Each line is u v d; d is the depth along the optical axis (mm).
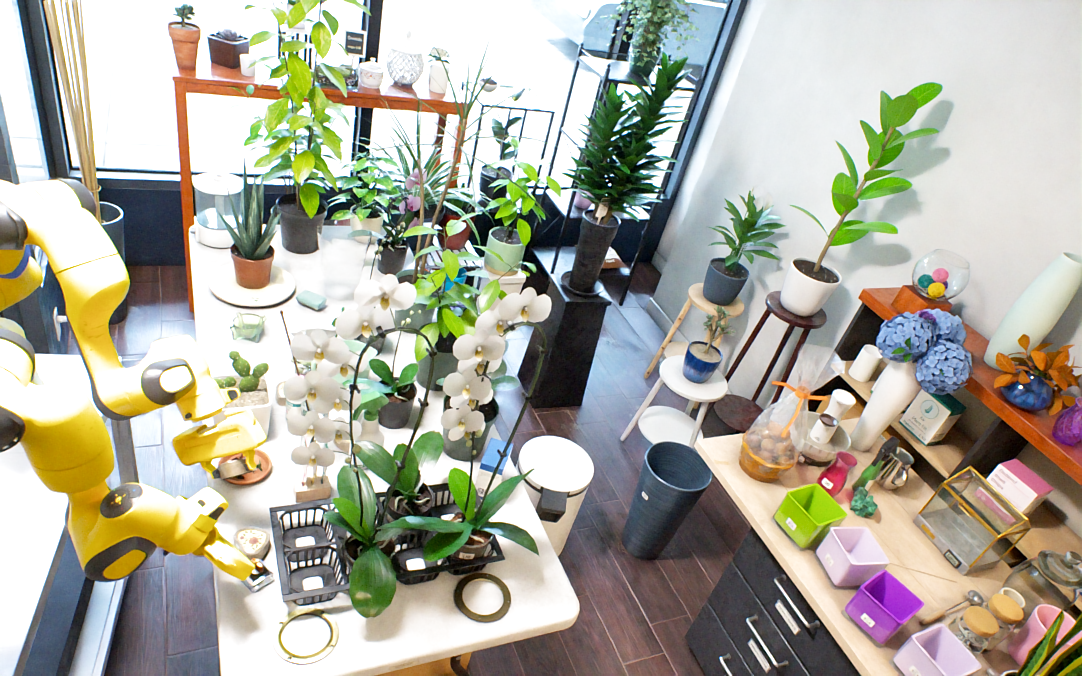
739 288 3330
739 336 3606
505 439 3177
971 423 2524
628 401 3585
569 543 2796
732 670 2278
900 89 2718
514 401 3394
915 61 2656
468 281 4142
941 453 2421
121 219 2971
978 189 2473
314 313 2376
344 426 1354
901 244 2754
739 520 3096
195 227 2506
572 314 3119
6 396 1030
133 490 1271
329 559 1636
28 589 1428
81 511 1314
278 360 2158
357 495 1615
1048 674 1607
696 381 3027
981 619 1740
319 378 1238
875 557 1921
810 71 3100
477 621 1618
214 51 2904
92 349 1436
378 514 1791
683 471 2753
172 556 2391
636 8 3682
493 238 3267
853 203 2598
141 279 3507
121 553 1261
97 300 1369
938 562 2075
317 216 2554
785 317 2857
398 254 2596
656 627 2580
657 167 2753
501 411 3318
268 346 2198
